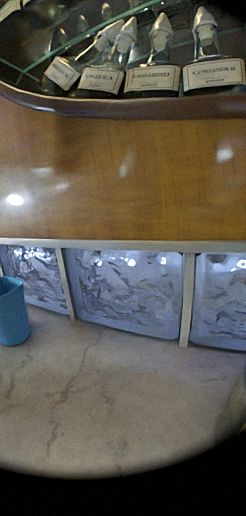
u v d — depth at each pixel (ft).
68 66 0.637
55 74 0.675
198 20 0.413
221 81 0.413
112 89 0.589
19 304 0.765
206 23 0.400
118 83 0.579
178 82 0.487
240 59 0.368
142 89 0.534
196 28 0.431
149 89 0.523
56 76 0.676
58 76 0.671
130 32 0.534
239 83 0.392
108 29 0.563
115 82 0.576
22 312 0.781
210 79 0.426
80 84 0.641
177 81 0.485
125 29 0.534
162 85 0.499
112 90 0.590
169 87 0.493
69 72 0.643
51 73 0.683
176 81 0.484
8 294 0.712
